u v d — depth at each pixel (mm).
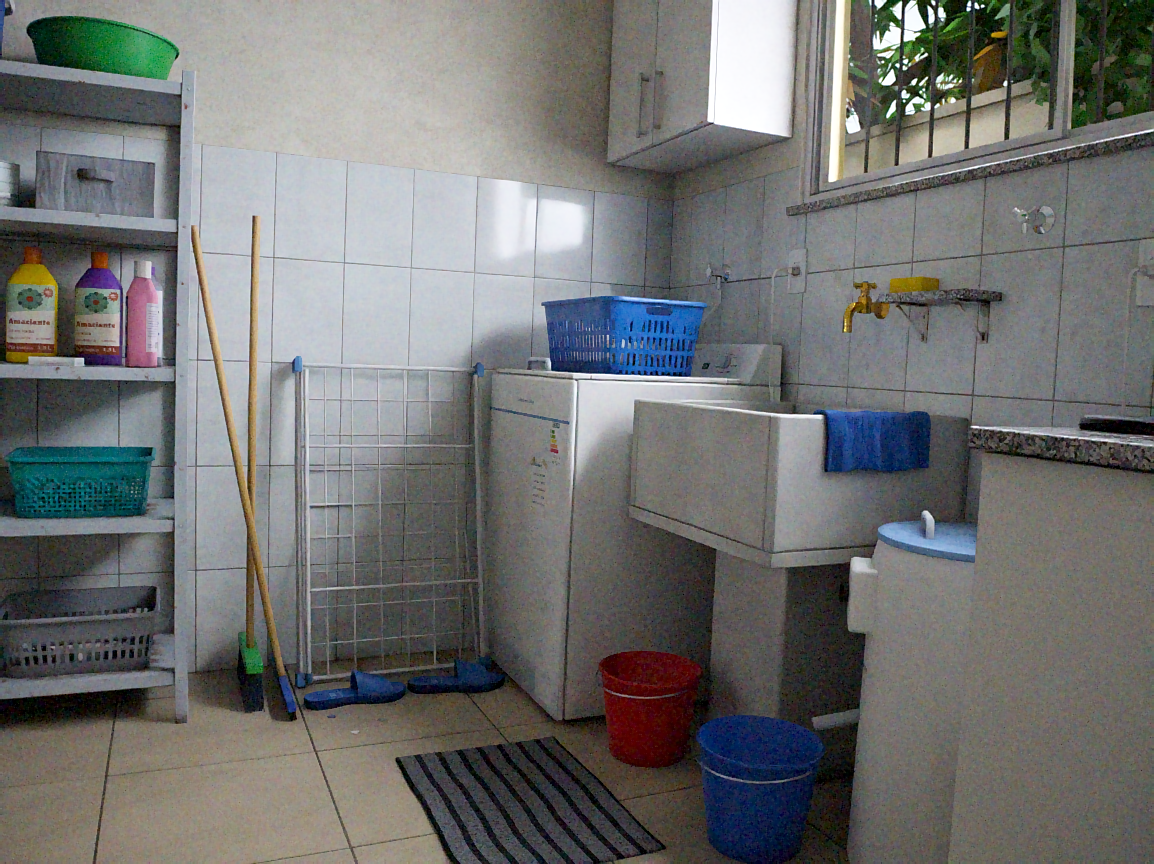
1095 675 1087
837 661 2047
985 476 1247
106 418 2446
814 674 2022
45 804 1790
